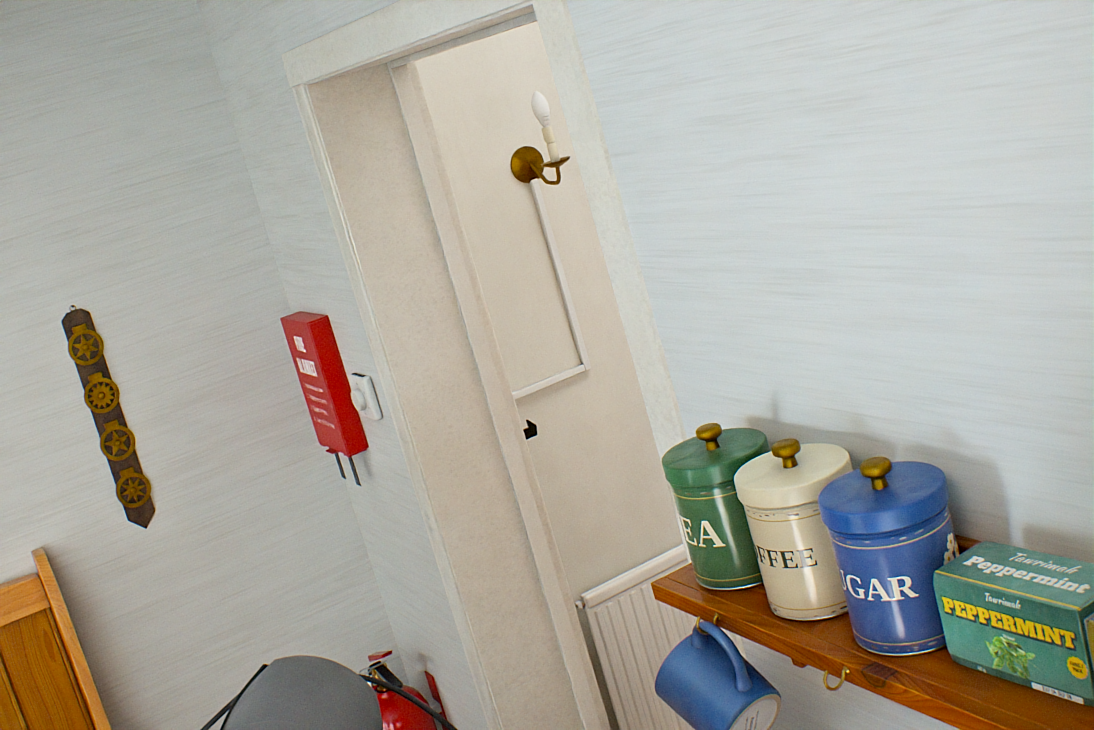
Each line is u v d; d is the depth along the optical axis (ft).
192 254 8.652
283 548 8.890
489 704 7.726
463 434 7.632
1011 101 2.998
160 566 8.534
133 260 8.487
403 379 7.480
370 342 7.586
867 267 3.632
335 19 6.579
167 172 8.588
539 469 9.718
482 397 7.686
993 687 3.103
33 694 8.070
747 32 3.783
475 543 7.656
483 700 7.803
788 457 3.775
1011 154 3.047
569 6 4.601
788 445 3.768
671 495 4.985
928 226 3.369
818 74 3.567
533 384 9.657
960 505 3.579
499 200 9.603
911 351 3.573
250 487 8.799
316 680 3.216
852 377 3.839
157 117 8.564
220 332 8.725
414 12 5.681
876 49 3.339
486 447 7.693
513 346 9.637
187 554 8.611
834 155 3.612
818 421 4.053
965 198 3.222
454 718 8.551
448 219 7.575
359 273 7.391
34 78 8.234
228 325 8.749
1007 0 2.916
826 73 3.537
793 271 3.937
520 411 9.656
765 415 4.303
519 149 9.648
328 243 7.766
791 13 3.588
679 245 4.451
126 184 8.474
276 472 8.876
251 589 8.791
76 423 8.320
